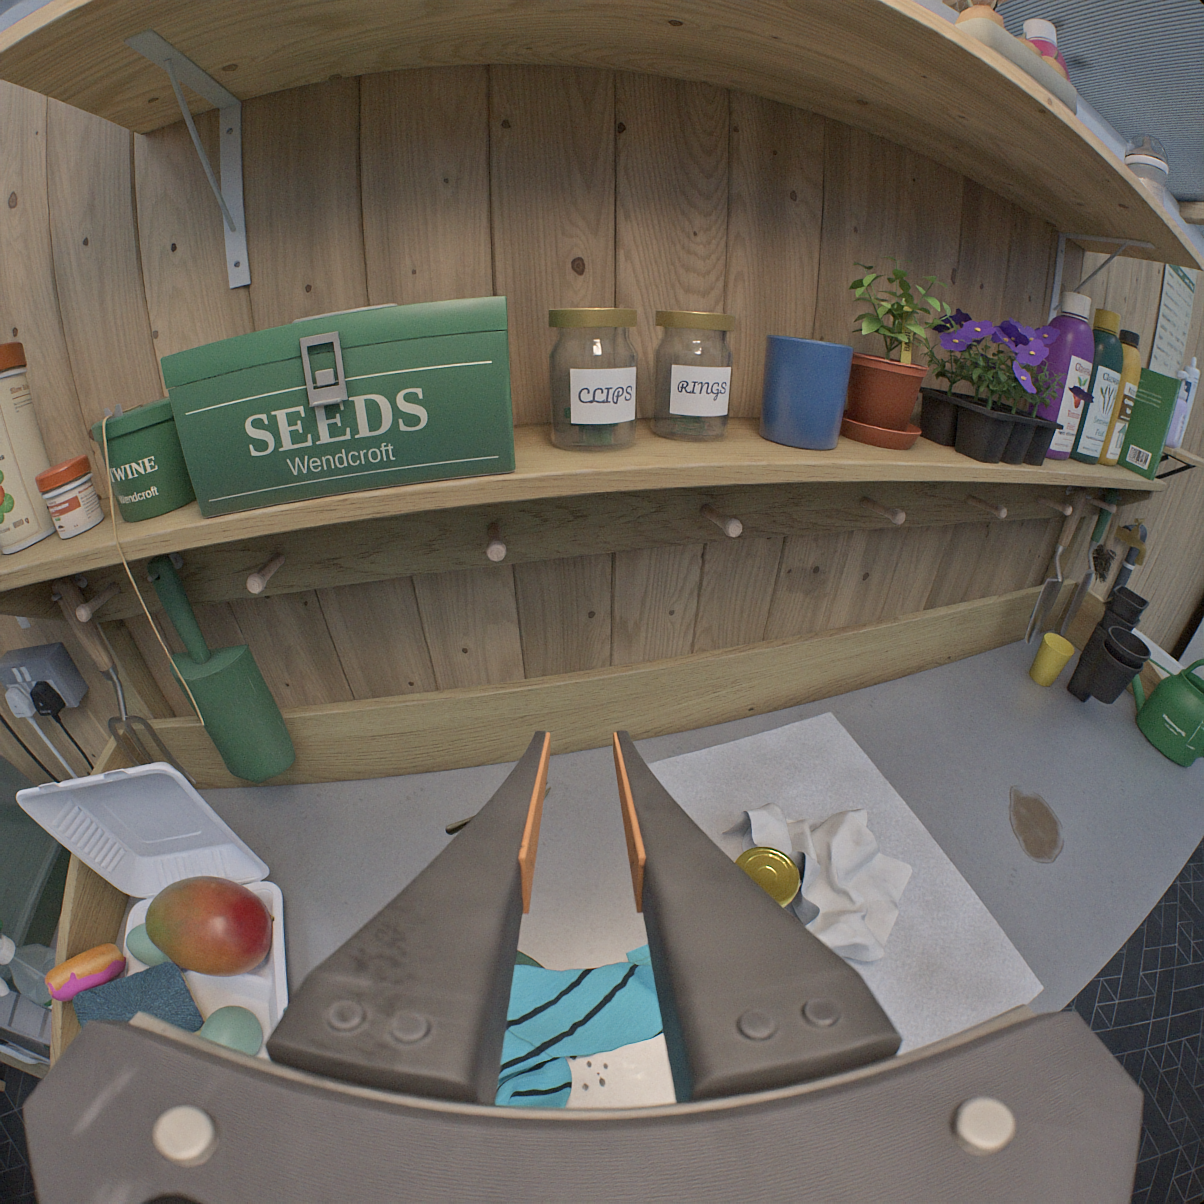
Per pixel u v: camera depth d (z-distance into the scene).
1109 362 0.470
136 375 0.351
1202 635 1.600
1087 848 0.455
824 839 0.510
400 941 0.055
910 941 0.414
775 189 0.406
